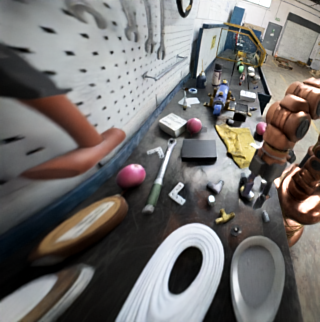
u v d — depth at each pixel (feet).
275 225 1.439
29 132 0.805
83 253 0.902
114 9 1.023
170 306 0.743
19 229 0.873
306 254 3.335
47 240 0.844
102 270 0.867
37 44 0.770
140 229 1.012
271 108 1.032
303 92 1.017
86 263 0.880
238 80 5.224
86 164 0.840
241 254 1.073
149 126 1.900
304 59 33.359
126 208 1.049
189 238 0.960
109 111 1.143
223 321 0.835
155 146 1.724
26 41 0.750
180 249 0.900
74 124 0.787
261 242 1.183
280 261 1.065
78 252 0.896
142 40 1.379
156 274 0.790
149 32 1.286
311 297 2.723
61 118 0.749
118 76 1.234
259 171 0.954
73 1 0.750
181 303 0.753
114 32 1.045
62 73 0.839
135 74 1.411
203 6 3.361
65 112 0.747
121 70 1.186
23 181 0.850
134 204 1.121
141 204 1.140
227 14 8.309
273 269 1.046
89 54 0.924
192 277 0.908
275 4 25.857
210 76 4.760
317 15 28.145
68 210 1.006
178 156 1.758
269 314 0.837
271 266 1.061
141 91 1.616
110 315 0.793
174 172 1.553
